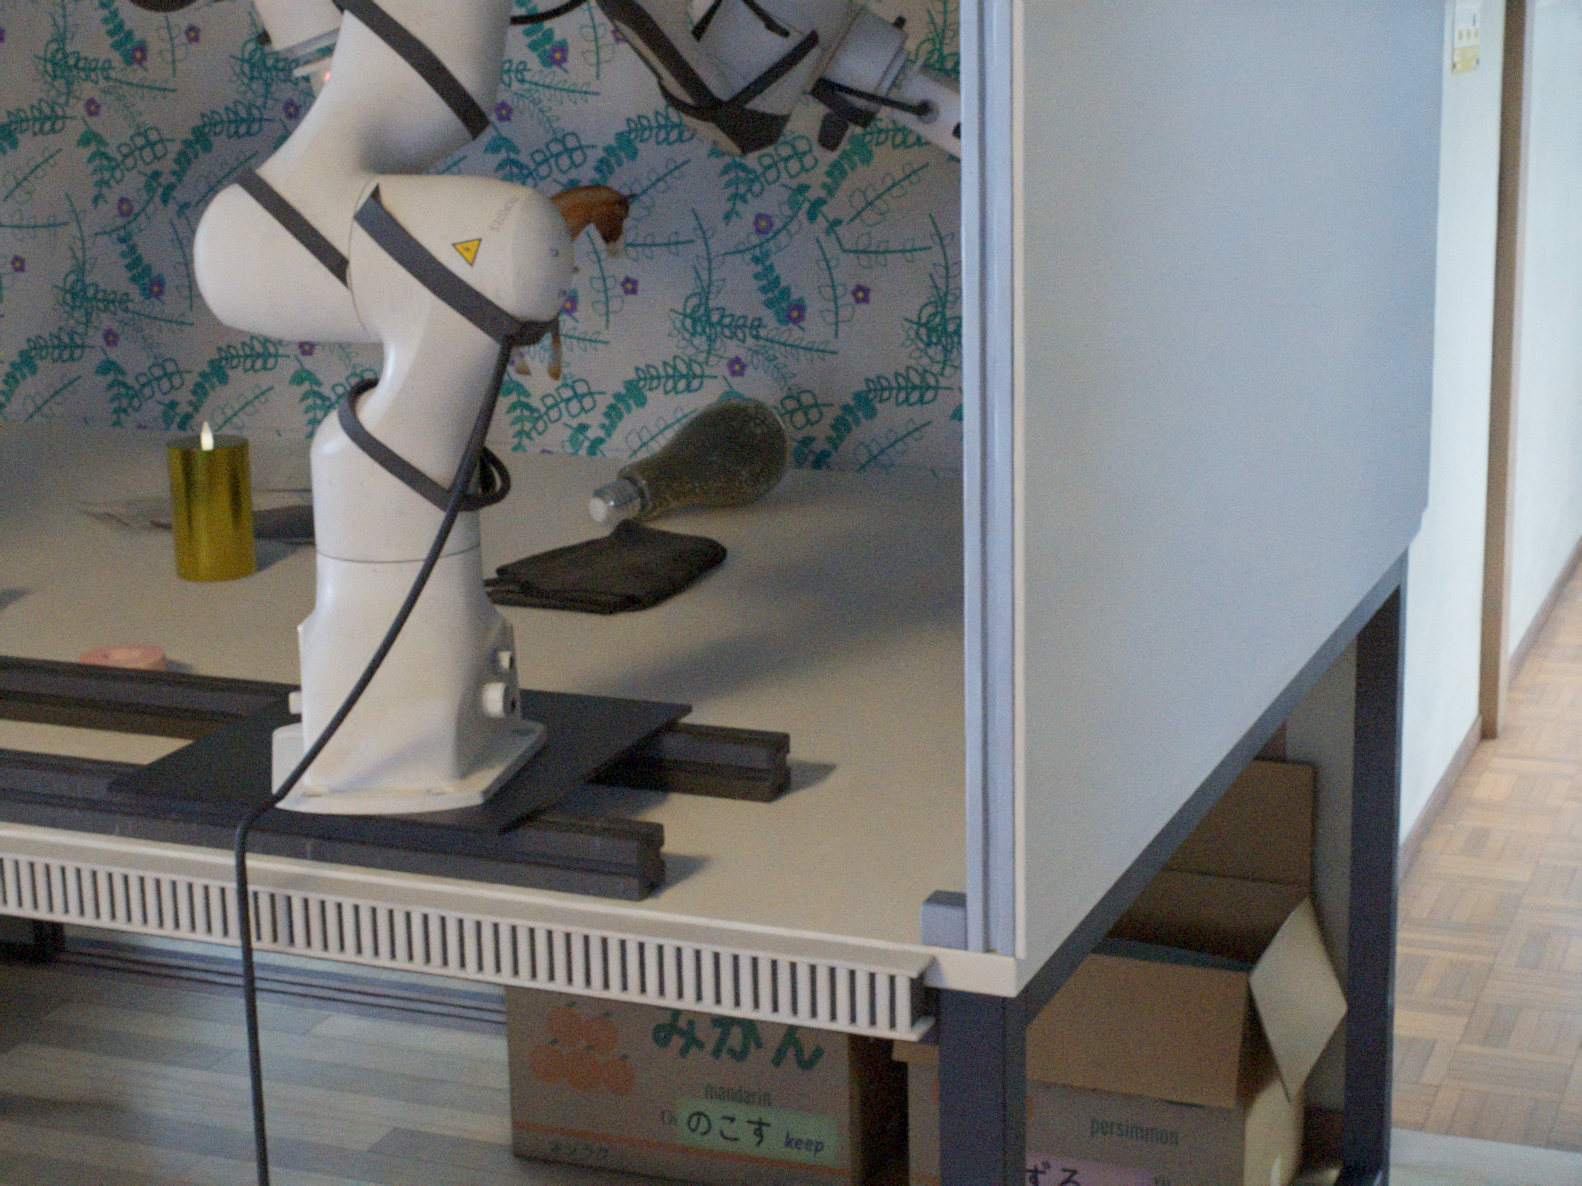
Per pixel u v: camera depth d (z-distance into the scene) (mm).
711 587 2566
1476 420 4894
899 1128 3545
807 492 2959
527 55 3091
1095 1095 3227
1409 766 4492
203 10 3233
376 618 1865
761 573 2615
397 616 1736
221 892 1844
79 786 1919
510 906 1779
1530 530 5674
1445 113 4371
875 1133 3461
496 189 1828
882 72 2434
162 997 4083
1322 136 2248
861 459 3050
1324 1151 3493
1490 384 5016
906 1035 1670
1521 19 4853
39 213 3384
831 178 2989
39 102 3348
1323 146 2254
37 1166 3546
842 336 3026
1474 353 4819
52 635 2449
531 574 2529
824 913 1746
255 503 2954
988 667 1637
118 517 2910
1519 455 5442
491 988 4091
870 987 1677
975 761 1646
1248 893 3416
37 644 2421
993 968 1673
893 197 2967
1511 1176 3430
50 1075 3820
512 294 1812
